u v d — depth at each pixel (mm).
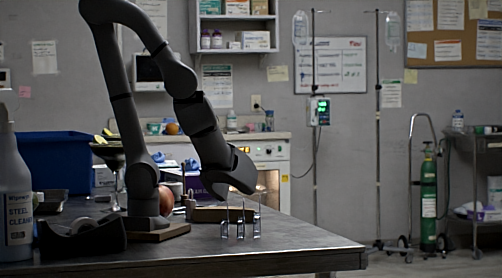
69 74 6056
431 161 6500
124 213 2239
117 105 1859
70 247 1666
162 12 6194
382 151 6681
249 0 6330
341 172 6605
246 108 6390
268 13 6298
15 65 5961
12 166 1614
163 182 2471
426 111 6755
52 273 1577
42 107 6022
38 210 2250
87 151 2639
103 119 6132
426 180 6477
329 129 6562
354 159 6626
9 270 1557
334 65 6534
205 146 1908
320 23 6497
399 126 6705
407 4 6651
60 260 1625
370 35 6603
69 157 2624
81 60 6071
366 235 6686
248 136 5894
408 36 6669
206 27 6261
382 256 6598
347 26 6552
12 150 1627
